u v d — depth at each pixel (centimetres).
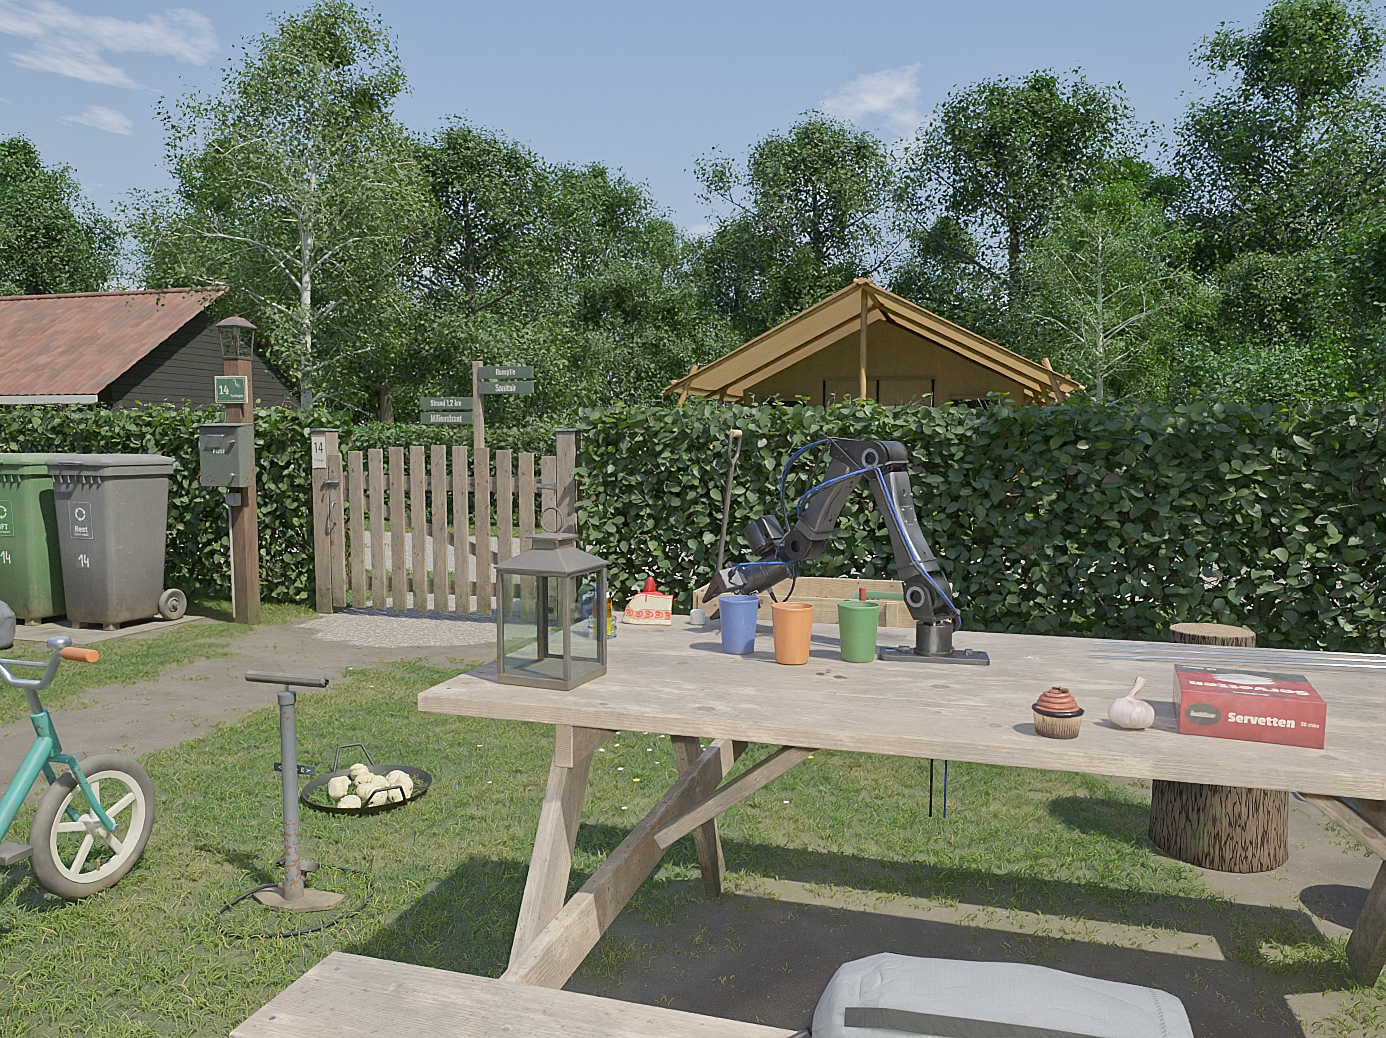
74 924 225.9
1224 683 133.3
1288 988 203.6
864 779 329.9
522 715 144.5
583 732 148.8
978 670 166.4
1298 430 479.9
